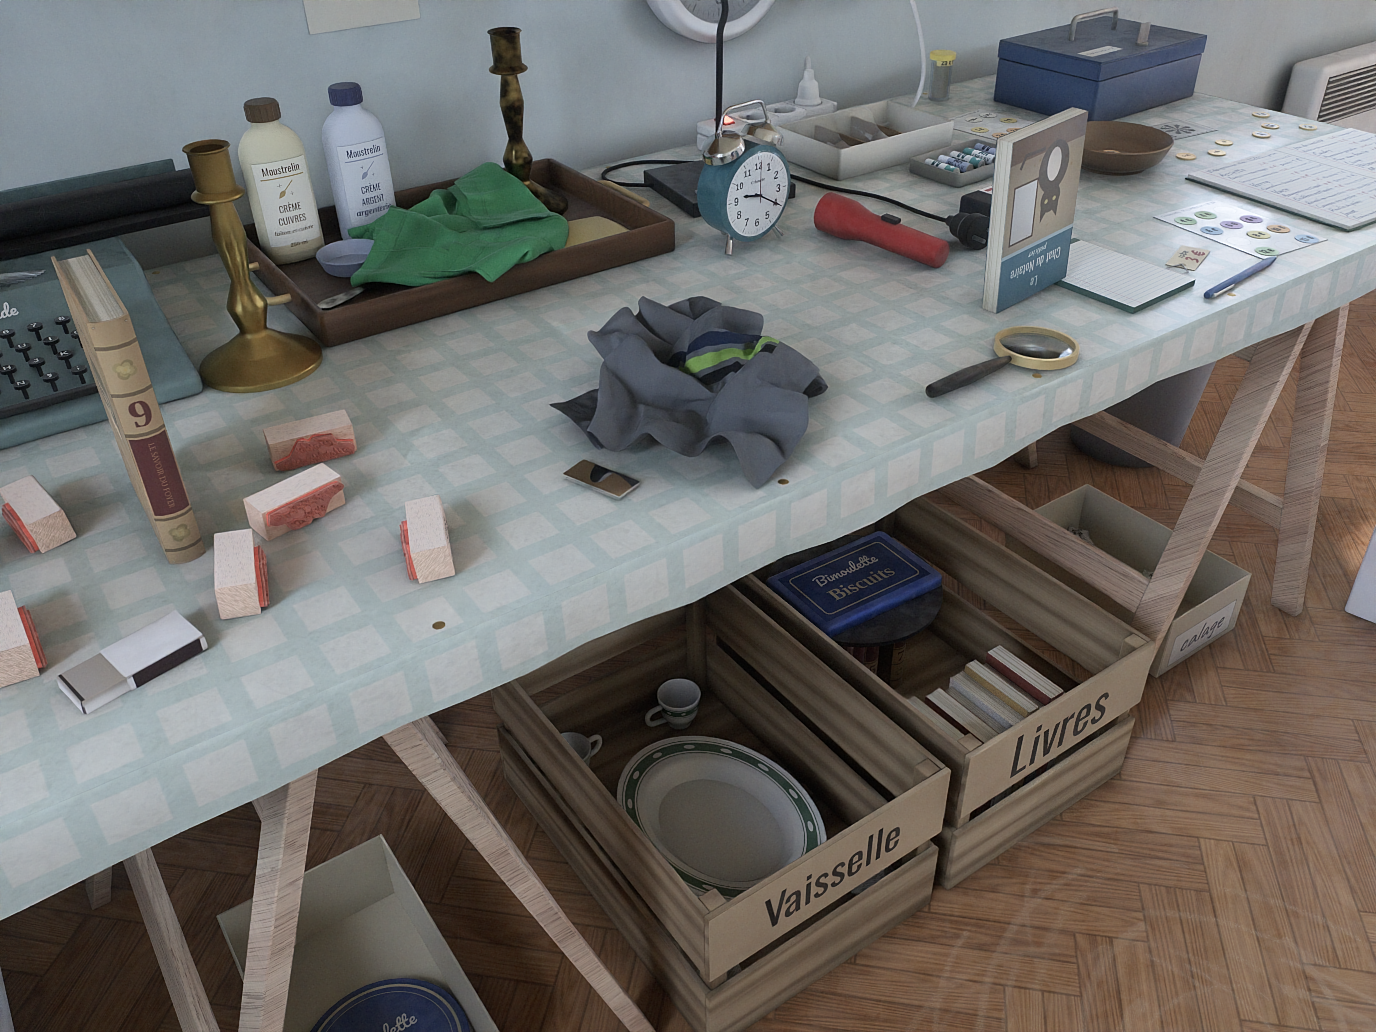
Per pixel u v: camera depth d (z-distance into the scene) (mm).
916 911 1423
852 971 1359
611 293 1172
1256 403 1458
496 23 1369
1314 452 1622
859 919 1339
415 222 1242
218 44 1206
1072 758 1490
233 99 1240
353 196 1243
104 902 1451
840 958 1358
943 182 1426
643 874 1257
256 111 1149
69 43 1130
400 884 1392
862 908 1330
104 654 710
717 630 1650
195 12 1180
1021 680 1494
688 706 1638
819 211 1270
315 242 1239
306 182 1205
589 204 1373
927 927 1407
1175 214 1326
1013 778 1407
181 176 1138
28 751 659
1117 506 1966
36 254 1086
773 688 1650
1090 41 1661
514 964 1374
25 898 639
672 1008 1324
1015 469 2254
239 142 1263
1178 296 1143
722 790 1531
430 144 1391
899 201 1380
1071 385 1018
